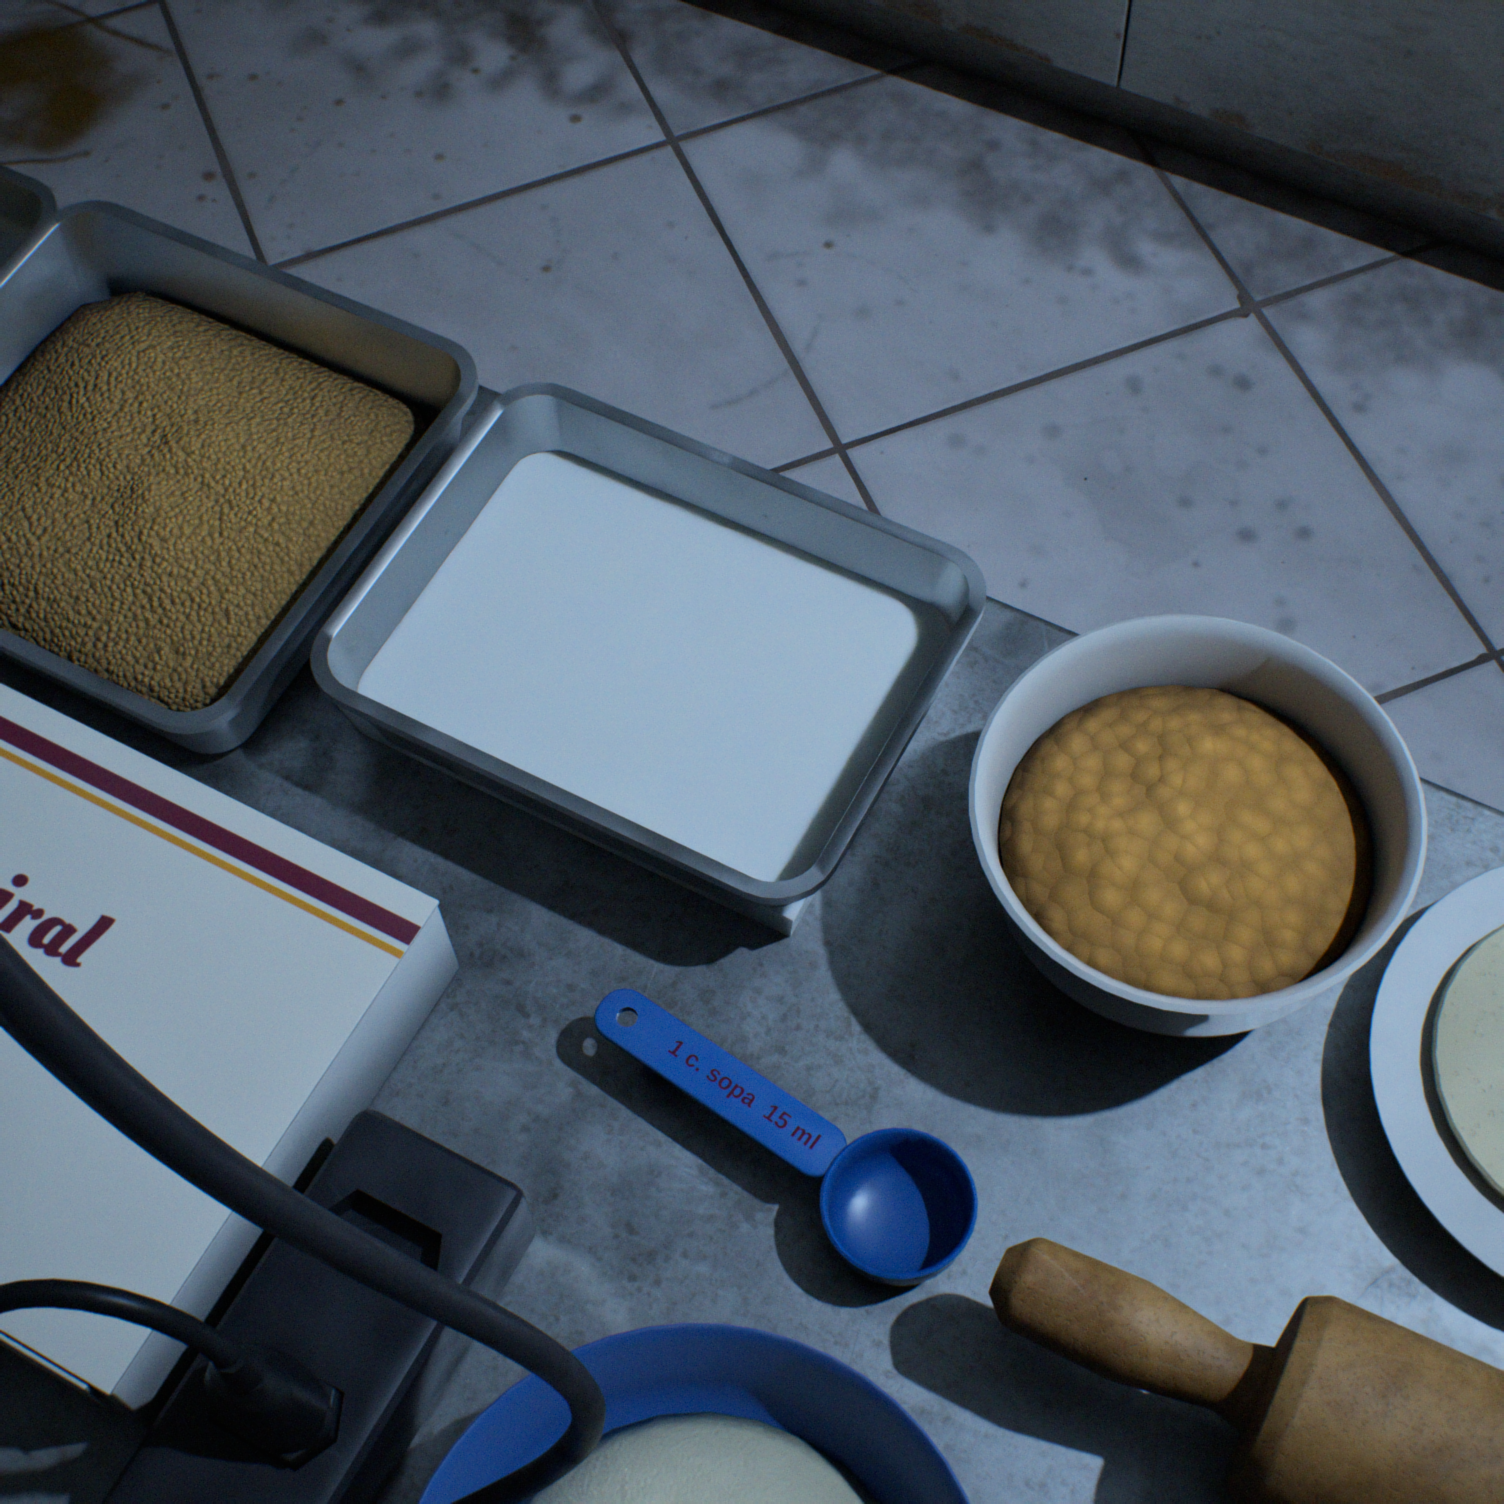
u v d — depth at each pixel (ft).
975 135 6.458
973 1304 1.877
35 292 2.375
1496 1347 1.842
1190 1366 1.704
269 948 1.916
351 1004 1.886
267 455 2.261
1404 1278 1.875
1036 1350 1.855
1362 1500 1.615
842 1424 1.749
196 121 6.596
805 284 6.185
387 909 1.931
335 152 6.509
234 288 2.360
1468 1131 1.870
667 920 2.070
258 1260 1.893
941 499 5.792
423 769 2.161
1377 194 6.176
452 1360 1.828
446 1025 2.023
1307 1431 1.625
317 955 1.911
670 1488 1.729
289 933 1.922
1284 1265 1.884
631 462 2.240
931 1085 1.978
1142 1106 1.962
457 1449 1.685
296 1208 0.927
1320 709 1.979
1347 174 6.172
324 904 1.936
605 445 2.241
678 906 2.077
